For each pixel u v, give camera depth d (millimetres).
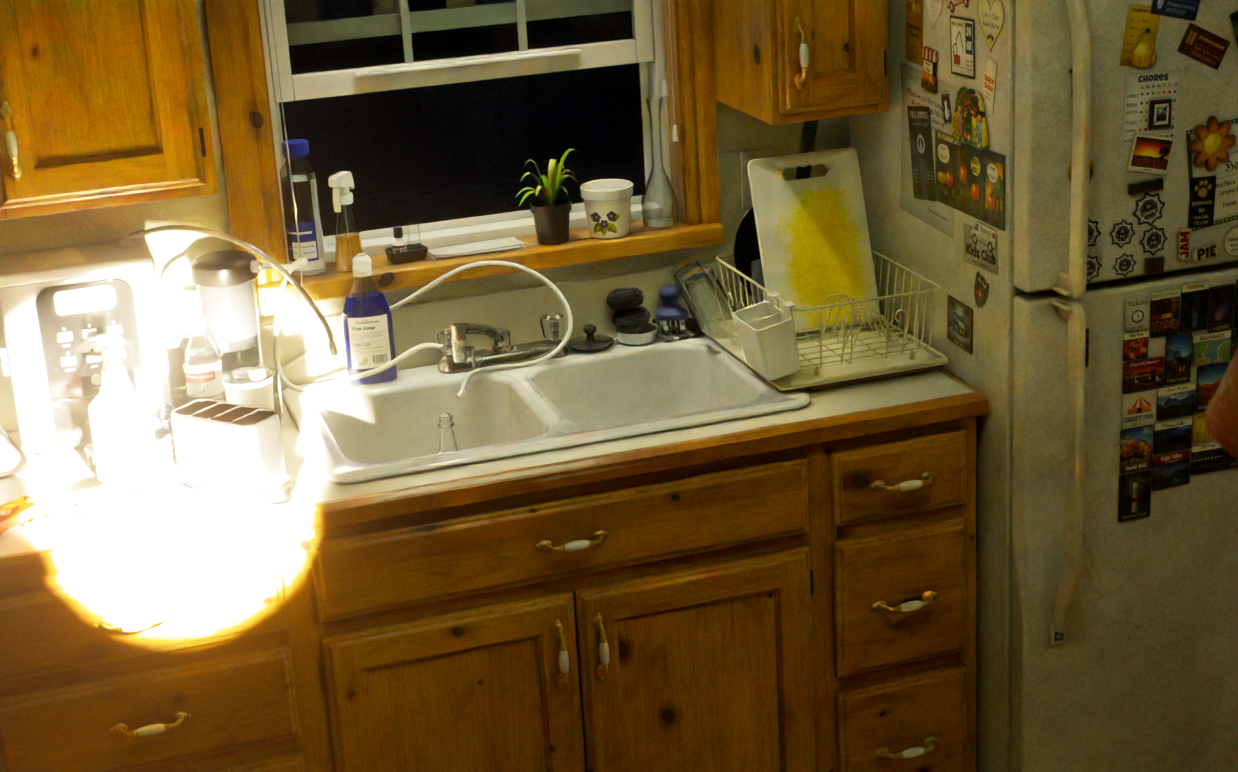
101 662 3148
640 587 3413
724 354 3769
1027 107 3248
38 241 3547
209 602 3170
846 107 3630
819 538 3518
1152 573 3591
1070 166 3296
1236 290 3472
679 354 3849
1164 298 3428
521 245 3839
